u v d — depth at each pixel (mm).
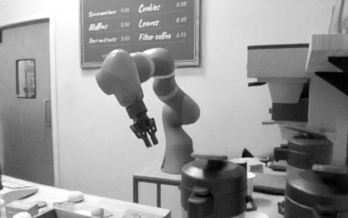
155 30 2230
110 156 2520
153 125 1132
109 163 2530
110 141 2506
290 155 1060
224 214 642
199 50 2109
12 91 3032
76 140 2653
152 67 1282
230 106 2069
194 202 602
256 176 1514
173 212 2324
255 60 1328
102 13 2406
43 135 2901
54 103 2701
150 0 2225
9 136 3113
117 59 1051
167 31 2192
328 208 526
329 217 519
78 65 2570
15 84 3004
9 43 2998
